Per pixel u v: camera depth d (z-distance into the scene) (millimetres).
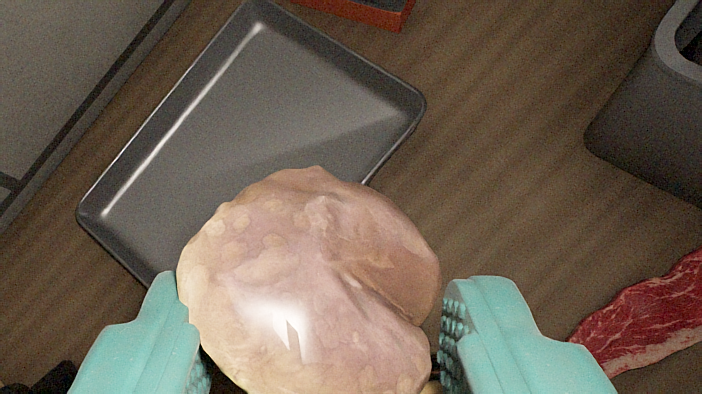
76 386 89
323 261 107
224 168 444
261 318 102
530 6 395
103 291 461
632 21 373
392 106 409
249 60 453
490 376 83
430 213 391
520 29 394
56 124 465
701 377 327
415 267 117
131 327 102
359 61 400
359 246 114
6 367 478
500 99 390
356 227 116
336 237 112
